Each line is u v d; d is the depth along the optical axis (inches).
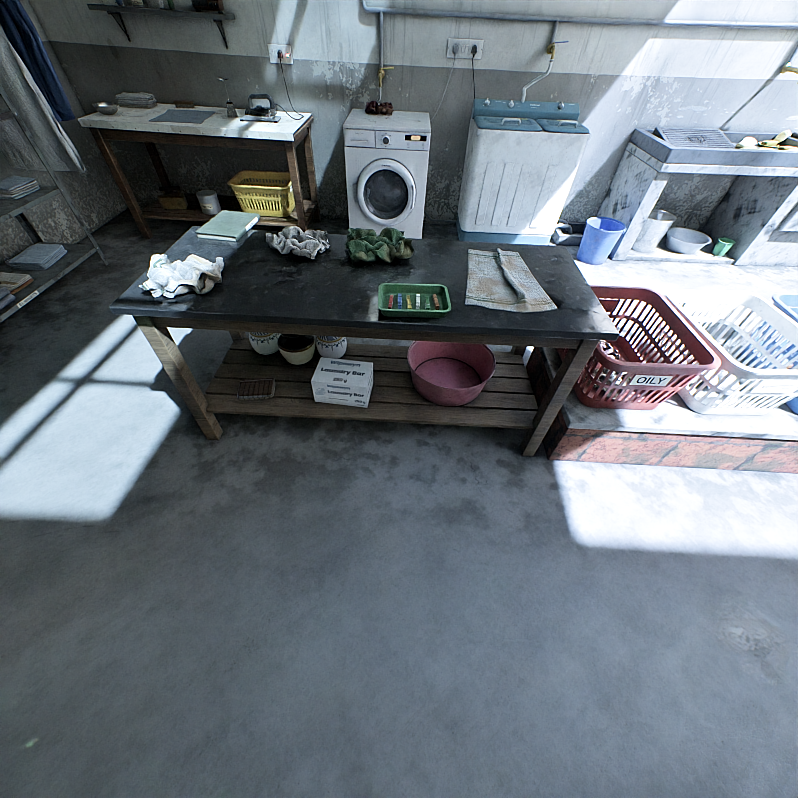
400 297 46.41
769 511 60.77
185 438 66.34
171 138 99.04
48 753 38.82
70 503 57.26
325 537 54.93
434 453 66.06
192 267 46.81
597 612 49.46
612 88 107.07
